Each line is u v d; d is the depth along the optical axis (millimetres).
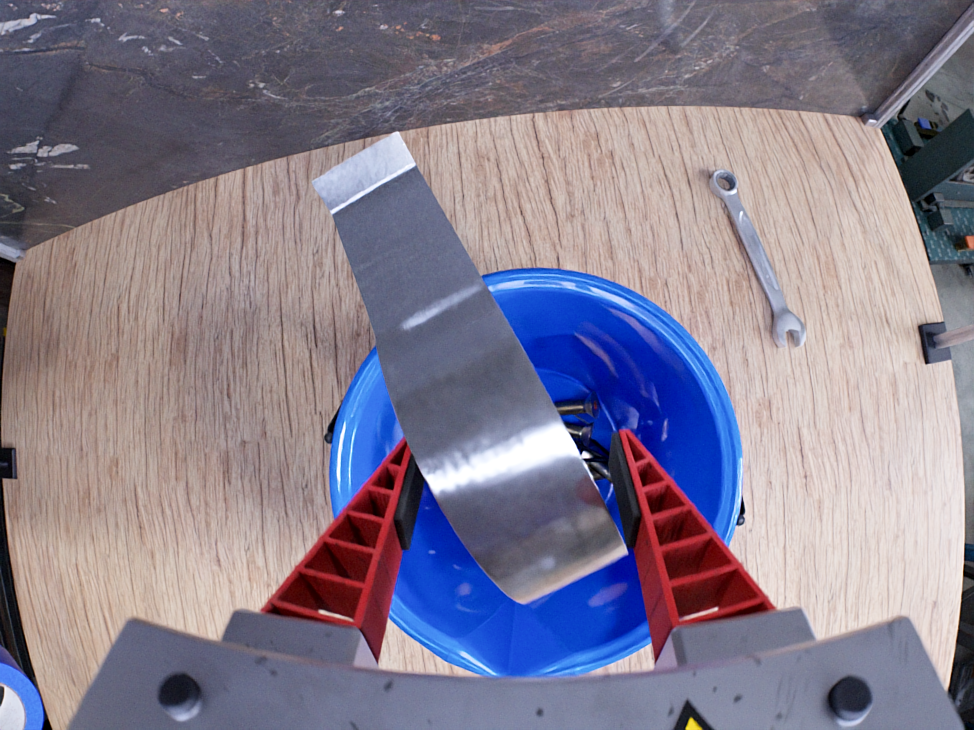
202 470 581
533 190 600
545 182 601
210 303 619
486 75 534
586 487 107
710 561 91
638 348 341
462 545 460
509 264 587
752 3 393
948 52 360
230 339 607
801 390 527
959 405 1241
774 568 495
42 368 642
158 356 616
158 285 635
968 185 1046
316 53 456
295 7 382
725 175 567
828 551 489
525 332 407
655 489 106
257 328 605
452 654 270
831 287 543
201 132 544
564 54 502
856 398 516
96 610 562
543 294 315
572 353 453
